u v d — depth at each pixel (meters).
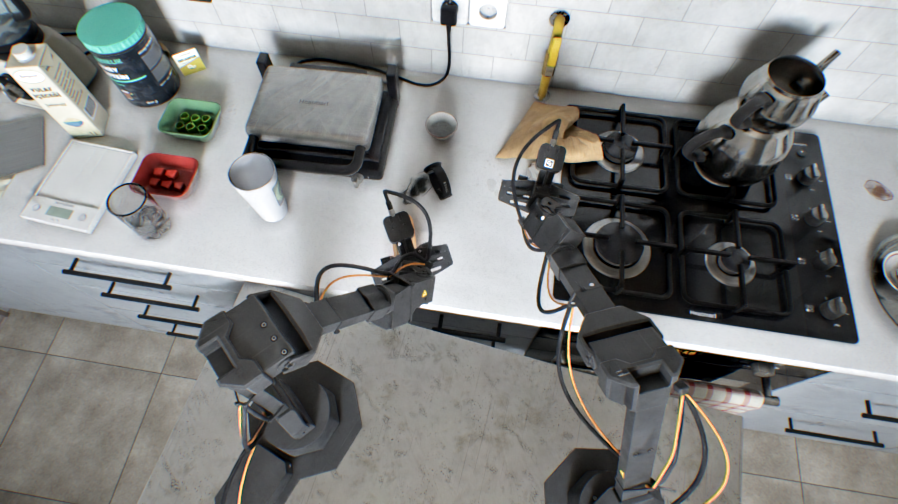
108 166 1.151
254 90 1.268
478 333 1.206
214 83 1.279
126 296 1.299
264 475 0.874
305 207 1.122
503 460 0.934
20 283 1.496
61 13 1.316
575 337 1.117
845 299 1.019
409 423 0.962
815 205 1.114
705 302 1.000
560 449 0.942
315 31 1.233
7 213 1.117
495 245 1.080
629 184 1.138
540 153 0.911
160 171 1.135
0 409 1.808
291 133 1.065
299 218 1.110
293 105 1.093
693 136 1.110
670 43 1.103
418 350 1.023
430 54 1.239
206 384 0.995
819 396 1.216
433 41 1.202
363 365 1.010
